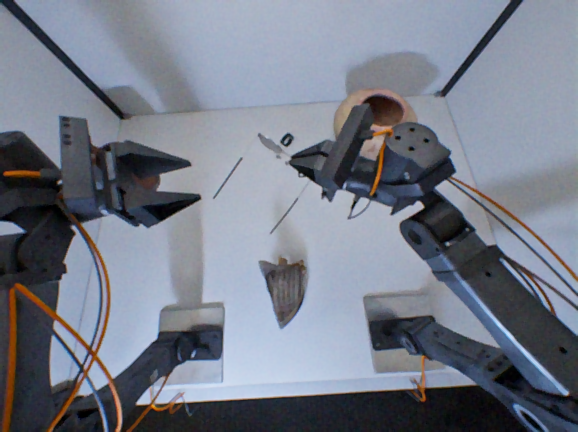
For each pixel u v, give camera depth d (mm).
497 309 254
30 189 259
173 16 595
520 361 250
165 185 812
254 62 730
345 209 764
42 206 288
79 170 251
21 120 559
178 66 727
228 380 621
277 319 622
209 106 893
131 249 743
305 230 745
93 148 666
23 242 241
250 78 785
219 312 667
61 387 612
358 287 686
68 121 272
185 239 748
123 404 345
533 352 234
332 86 837
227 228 755
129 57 690
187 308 681
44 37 609
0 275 237
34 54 599
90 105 766
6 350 208
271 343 646
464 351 383
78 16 582
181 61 712
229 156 841
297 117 887
